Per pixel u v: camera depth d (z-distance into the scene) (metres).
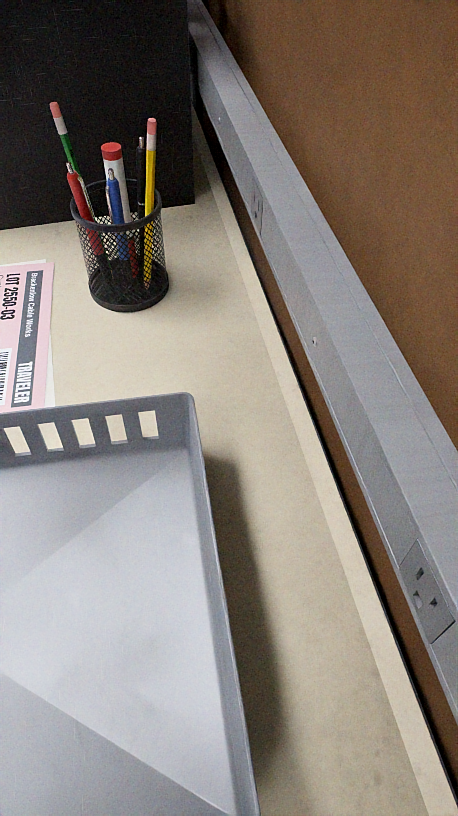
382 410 0.254
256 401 0.466
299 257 0.331
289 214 0.361
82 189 0.453
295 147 0.441
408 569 0.232
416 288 0.282
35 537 0.378
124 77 0.542
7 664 0.326
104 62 0.527
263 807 0.287
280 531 0.388
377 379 0.267
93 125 0.567
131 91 0.553
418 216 0.270
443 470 0.233
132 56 0.530
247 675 0.327
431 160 0.252
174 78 0.555
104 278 0.531
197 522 0.387
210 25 0.609
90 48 0.515
